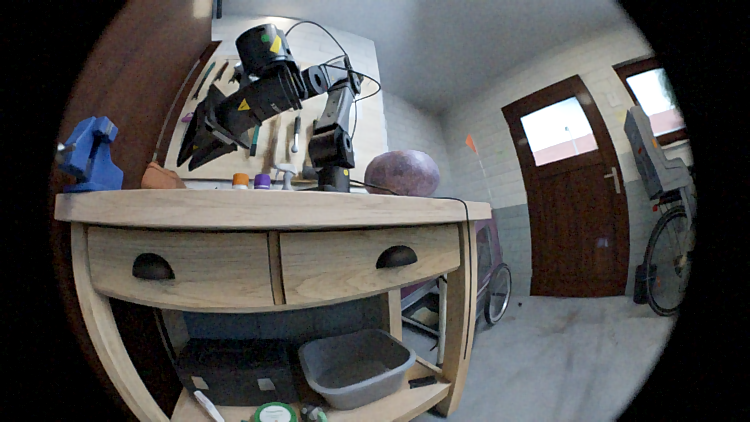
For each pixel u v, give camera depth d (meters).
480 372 0.588
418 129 2.101
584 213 0.863
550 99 0.999
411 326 1.292
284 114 0.742
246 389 0.271
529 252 1.349
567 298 0.894
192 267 0.178
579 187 0.903
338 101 0.378
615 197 0.566
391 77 1.715
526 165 1.376
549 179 1.175
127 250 0.106
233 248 0.219
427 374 0.480
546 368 0.384
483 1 0.597
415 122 2.097
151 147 0.354
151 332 0.229
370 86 1.036
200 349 0.301
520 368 0.488
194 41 0.338
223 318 0.501
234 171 0.608
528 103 1.230
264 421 0.178
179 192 0.146
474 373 0.596
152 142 0.353
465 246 0.462
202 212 0.162
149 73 0.176
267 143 0.691
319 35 0.929
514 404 0.288
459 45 1.166
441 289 0.772
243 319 0.545
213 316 0.480
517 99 1.337
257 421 0.169
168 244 0.160
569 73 0.705
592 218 0.788
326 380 0.469
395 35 1.137
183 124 0.478
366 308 0.825
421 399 0.354
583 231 0.865
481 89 1.705
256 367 0.323
